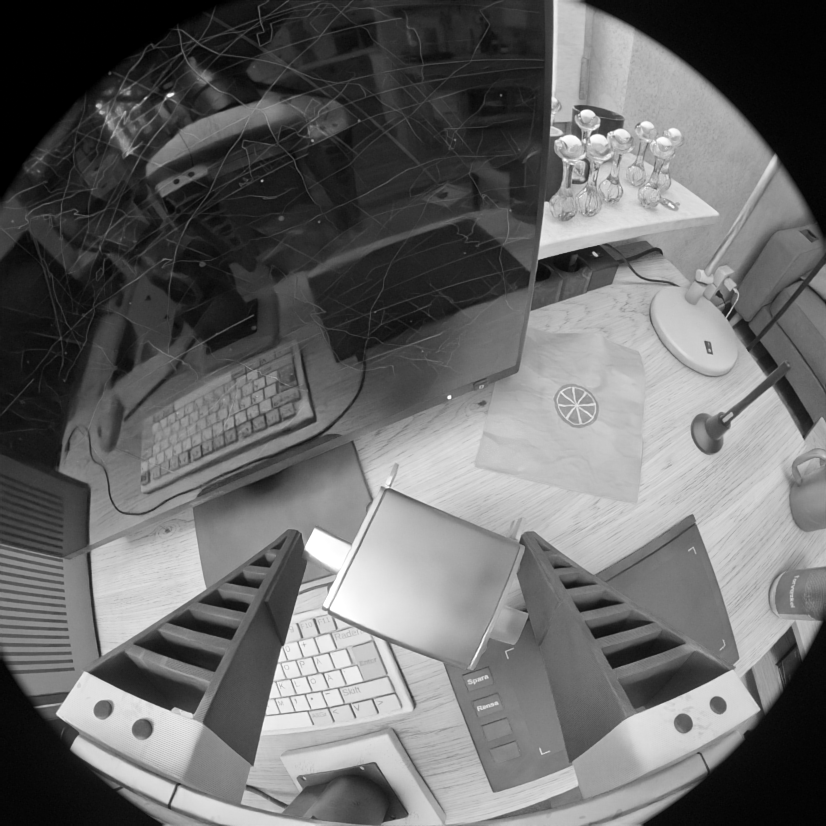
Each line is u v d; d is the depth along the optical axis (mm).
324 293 131
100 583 356
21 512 150
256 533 340
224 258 99
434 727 239
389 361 186
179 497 228
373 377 193
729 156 385
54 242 58
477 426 360
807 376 681
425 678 264
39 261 59
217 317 119
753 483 260
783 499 239
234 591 76
